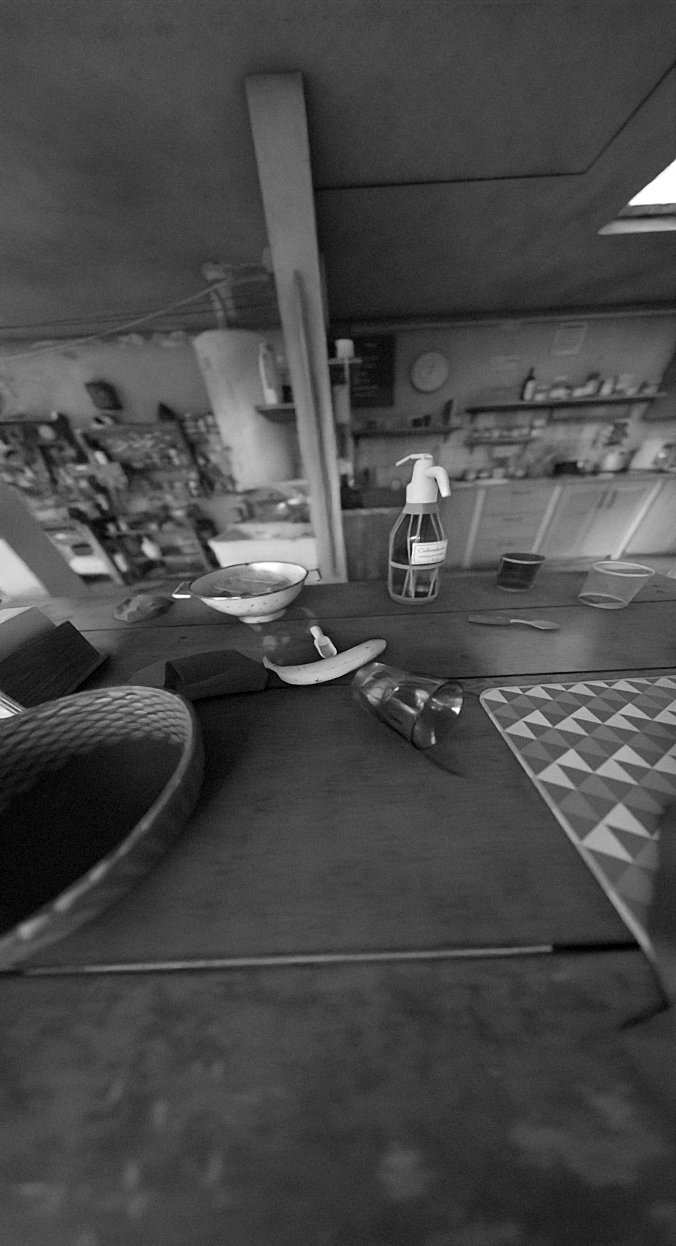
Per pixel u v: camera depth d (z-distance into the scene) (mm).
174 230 1185
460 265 1484
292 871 189
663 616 463
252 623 512
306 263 941
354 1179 106
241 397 1588
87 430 2251
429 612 517
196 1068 127
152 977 152
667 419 2386
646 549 2558
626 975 145
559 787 227
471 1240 97
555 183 1073
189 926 168
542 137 918
